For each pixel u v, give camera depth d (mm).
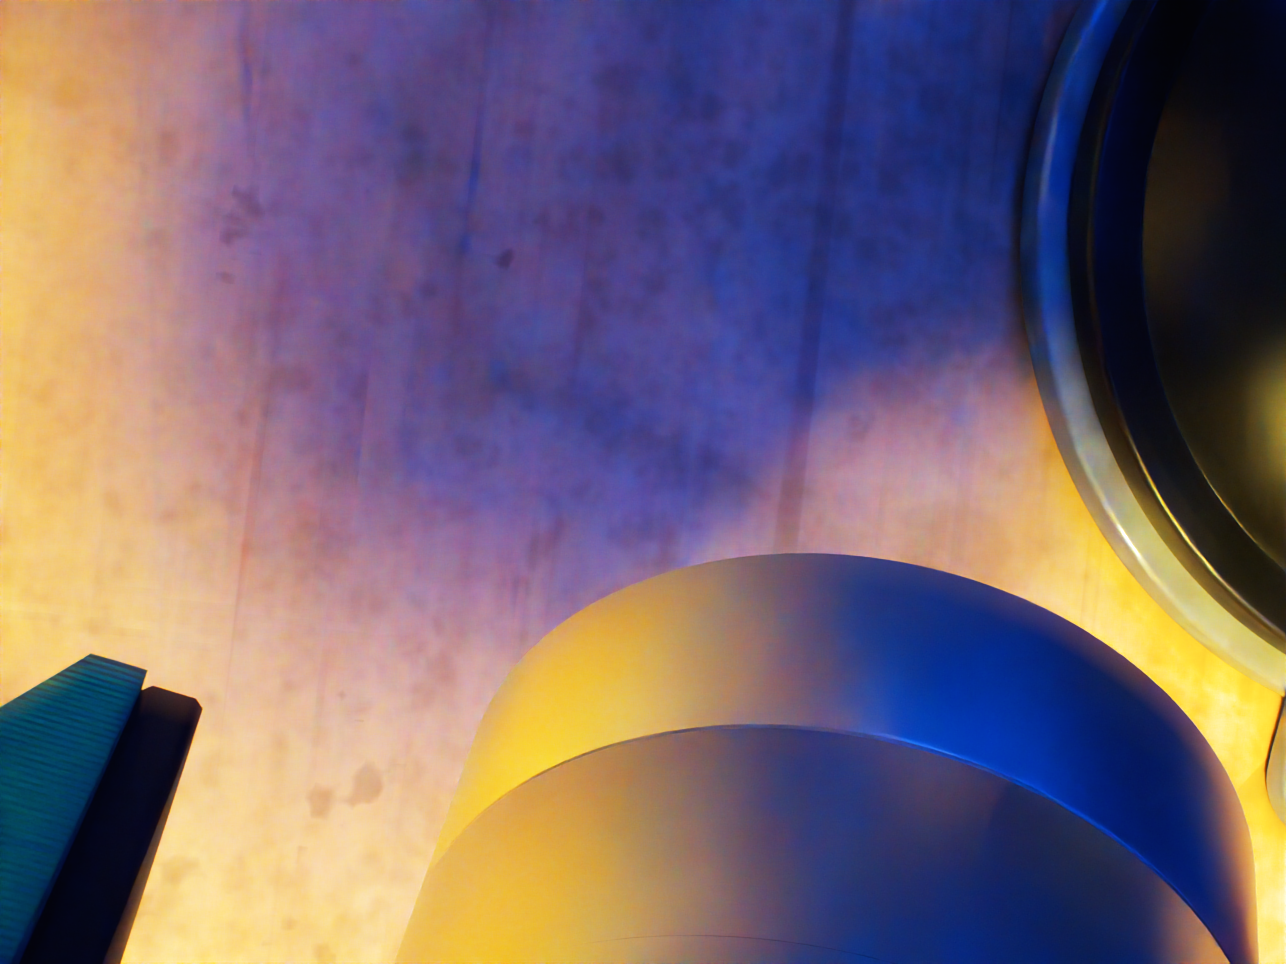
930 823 75
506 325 146
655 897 73
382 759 144
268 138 142
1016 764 79
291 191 142
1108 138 151
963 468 155
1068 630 85
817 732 78
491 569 146
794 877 73
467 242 145
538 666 89
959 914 73
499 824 81
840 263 152
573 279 147
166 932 141
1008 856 75
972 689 81
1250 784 161
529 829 79
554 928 74
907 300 153
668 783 77
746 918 72
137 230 140
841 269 152
